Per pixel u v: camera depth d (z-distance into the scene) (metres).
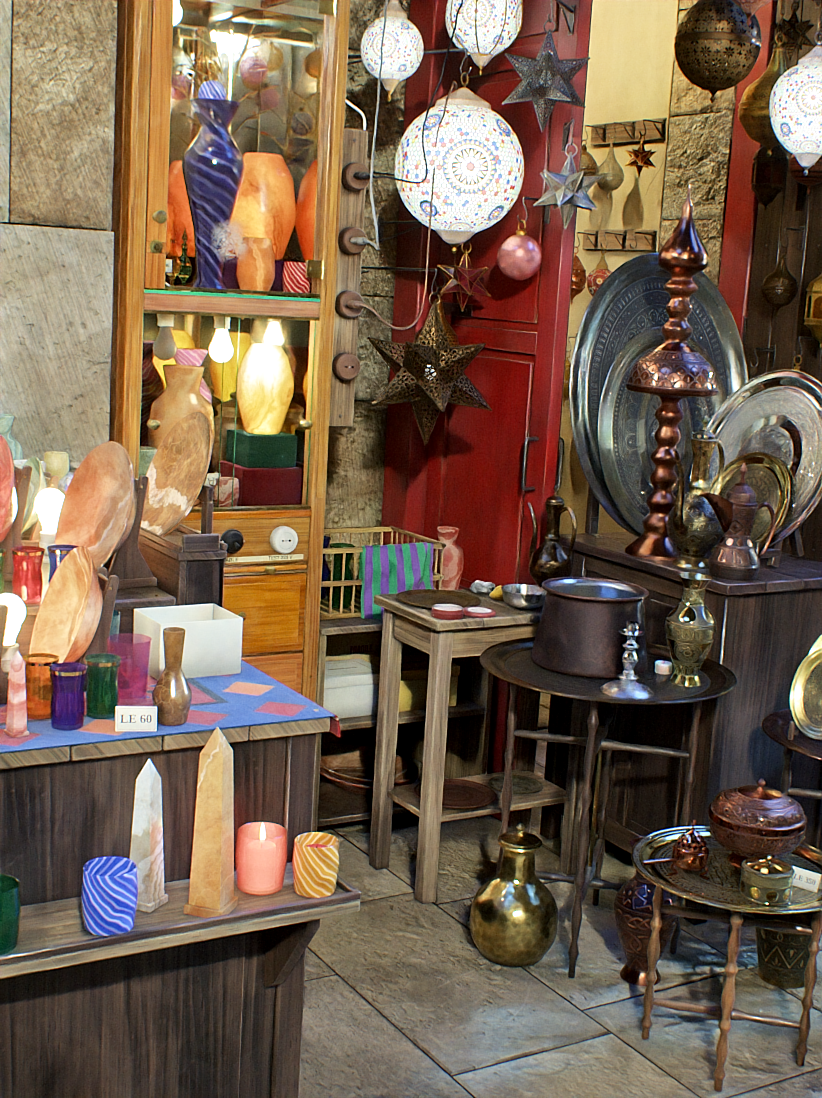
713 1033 3.136
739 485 3.560
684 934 3.624
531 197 4.057
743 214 5.144
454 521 4.463
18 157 3.255
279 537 3.745
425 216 3.845
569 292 3.981
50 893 2.144
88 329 3.389
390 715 3.841
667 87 5.868
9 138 3.240
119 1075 2.253
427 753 3.656
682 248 3.671
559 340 3.991
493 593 3.832
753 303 5.109
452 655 3.631
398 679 3.834
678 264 3.675
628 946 3.328
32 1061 2.173
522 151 4.084
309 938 2.239
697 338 4.110
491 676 4.264
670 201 5.467
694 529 3.645
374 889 3.784
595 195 6.290
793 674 3.715
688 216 3.697
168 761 2.204
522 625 3.726
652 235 5.932
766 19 5.009
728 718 3.624
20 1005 2.147
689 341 4.087
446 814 3.731
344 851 4.027
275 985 2.364
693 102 5.338
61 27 3.250
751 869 2.835
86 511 2.695
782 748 3.744
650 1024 3.080
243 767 2.273
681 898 3.478
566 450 6.540
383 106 4.465
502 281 4.193
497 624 3.645
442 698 3.624
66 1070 2.205
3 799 2.081
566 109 3.895
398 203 4.552
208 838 2.100
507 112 4.138
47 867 2.135
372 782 4.214
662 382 3.680
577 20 3.839
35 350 3.334
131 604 2.543
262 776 2.293
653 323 4.058
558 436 4.048
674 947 3.503
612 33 6.148
